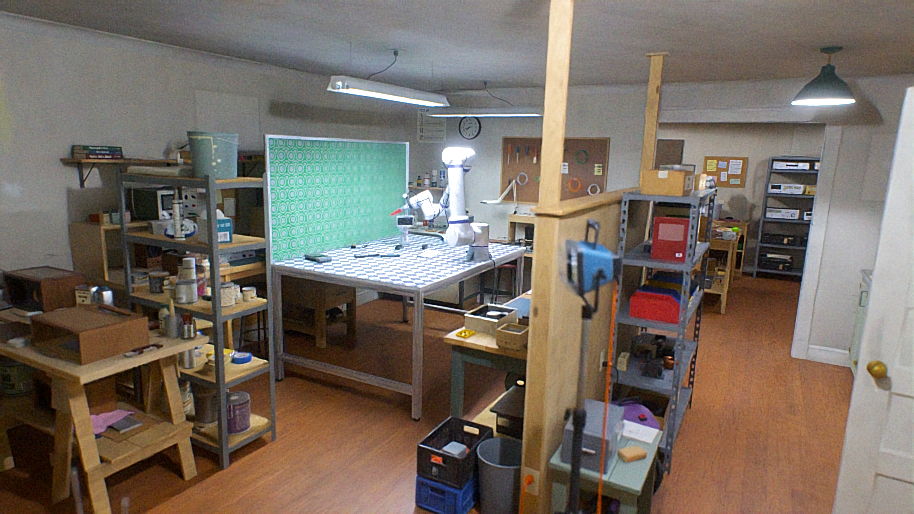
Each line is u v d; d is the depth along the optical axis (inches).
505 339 113.63
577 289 65.90
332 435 137.04
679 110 206.51
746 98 196.75
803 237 320.38
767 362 195.35
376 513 108.44
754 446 138.25
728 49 140.62
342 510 109.06
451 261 170.94
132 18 125.77
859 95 181.65
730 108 198.90
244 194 189.56
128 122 153.33
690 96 205.16
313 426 141.18
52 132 137.87
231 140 116.61
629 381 125.87
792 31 119.68
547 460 96.90
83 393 102.67
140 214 151.51
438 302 250.09
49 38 135.21
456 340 119.01
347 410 150.18
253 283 180.23
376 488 116.31
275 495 113.21
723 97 200.10
